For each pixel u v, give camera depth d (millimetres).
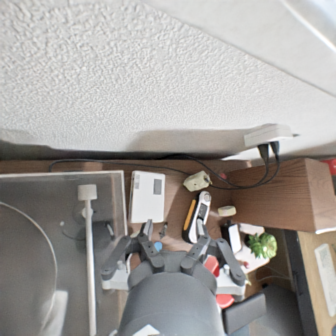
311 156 1193
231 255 185
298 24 73
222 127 381
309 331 829
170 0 59
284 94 260
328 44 87
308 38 81
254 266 649
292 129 458
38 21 118
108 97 218
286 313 1256
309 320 828
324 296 840
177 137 420
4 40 129
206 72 190
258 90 240
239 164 712
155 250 185
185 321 101
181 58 166
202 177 491
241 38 77
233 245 557
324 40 84
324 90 135
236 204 621
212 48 158
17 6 108
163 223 494
